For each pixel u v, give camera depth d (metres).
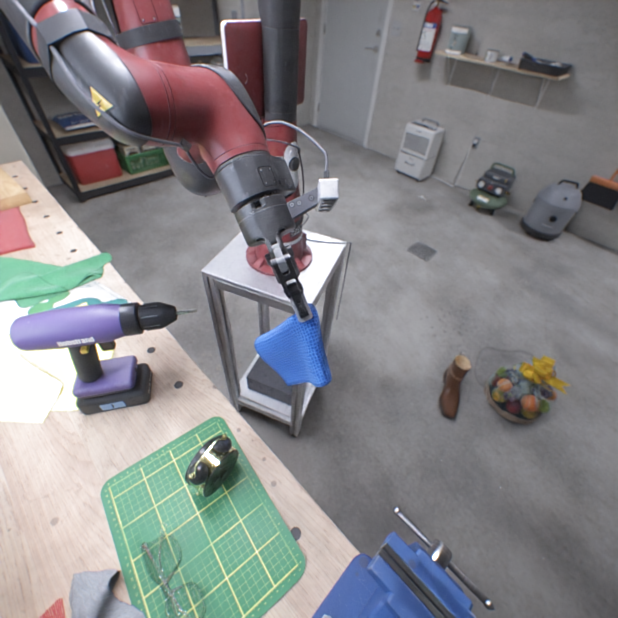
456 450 1.525
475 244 2.789
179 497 0.528
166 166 3.166
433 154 3.444
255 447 0.595
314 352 0.474
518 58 2.757
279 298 0.889
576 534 1.322
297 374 0.550
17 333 0.458
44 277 0.839
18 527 0.486
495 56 2.695
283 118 0.704
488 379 1.733
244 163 0.403
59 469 0.544
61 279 0.841
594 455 1.561
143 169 3.031
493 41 2.820
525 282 2.471
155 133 0.352
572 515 1.370
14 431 0.581
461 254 2.666
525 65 2.542
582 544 1.299
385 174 3.661
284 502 0.537
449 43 2.869
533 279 2.505
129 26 0.527
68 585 0.446
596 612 1.157
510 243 2.845
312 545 0.499
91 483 0.534
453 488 1.407
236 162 0.402
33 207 1.079
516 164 3.129
